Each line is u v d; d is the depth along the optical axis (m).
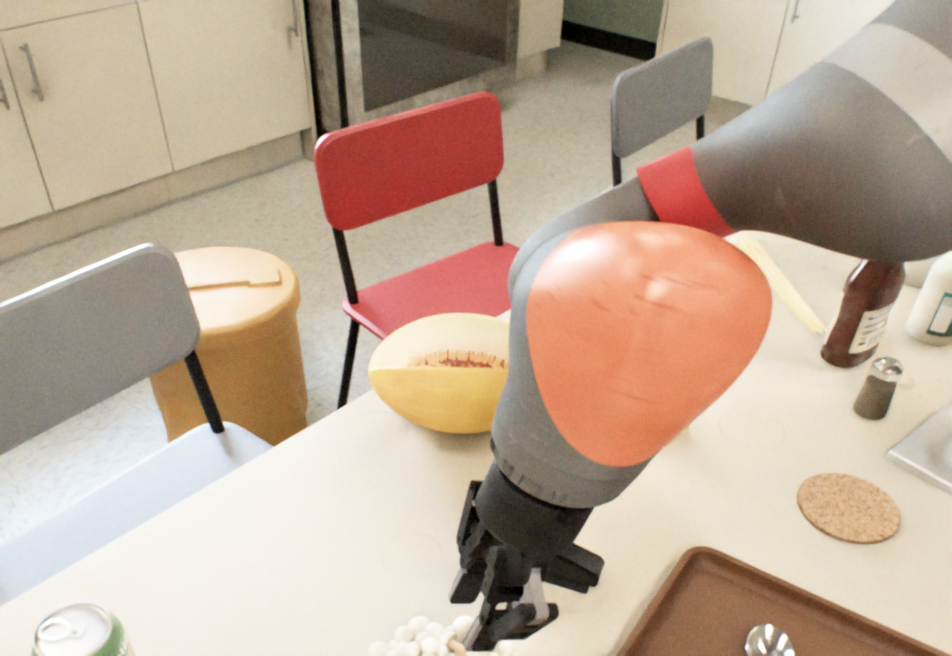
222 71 2.804
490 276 1.809
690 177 0.533
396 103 3.202
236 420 1.895
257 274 1.873
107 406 2.102
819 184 0.461
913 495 0.930
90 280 1.152
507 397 0.541
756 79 3.366
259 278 1.860
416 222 2.900
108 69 2.527
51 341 1.135
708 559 0.841
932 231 0.450
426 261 2.692
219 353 1.771
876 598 0.819
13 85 2.361
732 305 0.454
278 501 0.906
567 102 3.832
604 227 0.492
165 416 1.917
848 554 0.862
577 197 3.074
